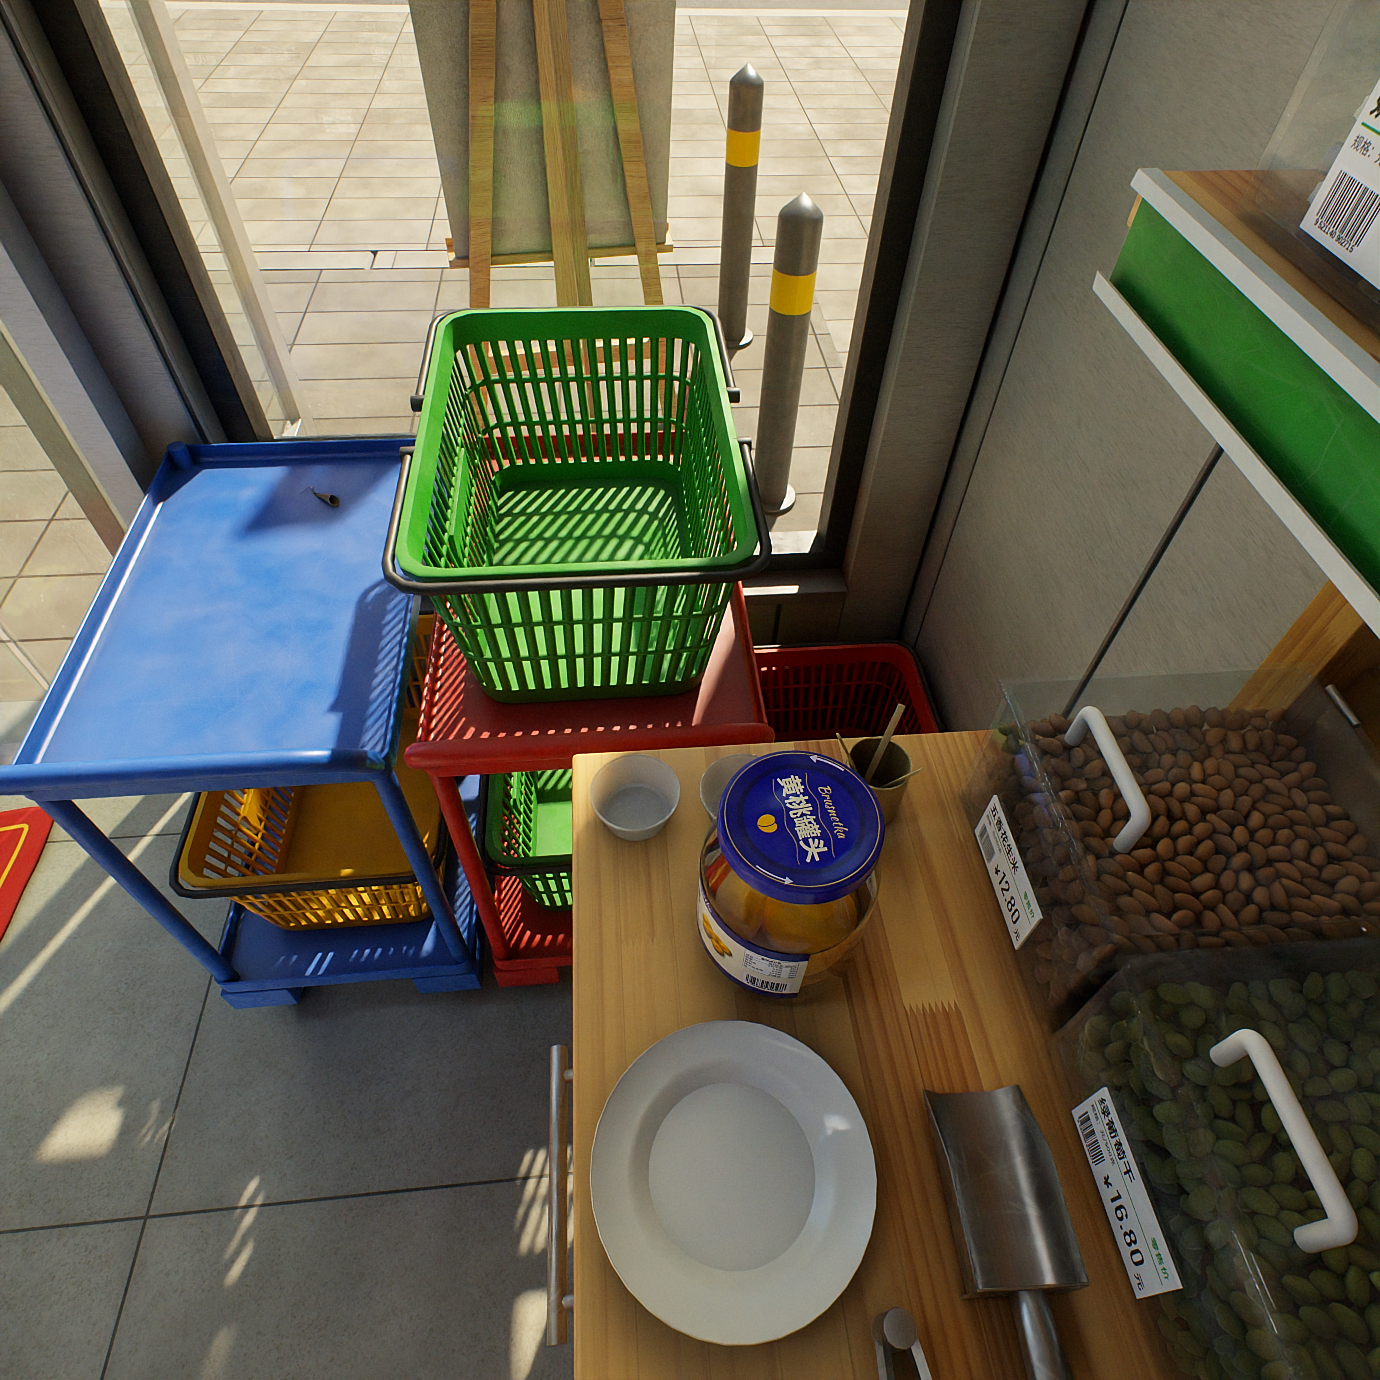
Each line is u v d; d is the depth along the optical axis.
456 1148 1.235
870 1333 0.426
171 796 1.595
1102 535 0.920
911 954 0.550
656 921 0.560
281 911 1.182
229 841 1.539
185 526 1.081
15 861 1.492
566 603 0.774
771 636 1.575
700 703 0.922
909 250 1.111
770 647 1.457
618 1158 0.459
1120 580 0.892
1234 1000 0.443
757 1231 0.448
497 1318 1.112
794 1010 0.526
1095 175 0.900
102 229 0.969
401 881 1.078
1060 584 1.013
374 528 1.089
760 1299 0.422
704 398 0.994
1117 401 0.881
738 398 0.915
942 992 0.535
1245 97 0.689
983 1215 0.458
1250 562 0.709
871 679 1.520
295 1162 1.219
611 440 1.124
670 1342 0.421
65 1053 1.304
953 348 1.170
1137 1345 0.426
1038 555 1.062
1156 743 0.553
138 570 1.028
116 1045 1.313
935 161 1.011
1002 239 1.064
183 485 1.133
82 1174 1.203
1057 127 0.968
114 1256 1.144
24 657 1.800
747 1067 0.494
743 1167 0.467
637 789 0.625
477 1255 1.155
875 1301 0.434
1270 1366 0.353
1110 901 0.487
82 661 0.933
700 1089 0.492
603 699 0.922
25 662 1.791
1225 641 0.743
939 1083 0.501
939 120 0.993
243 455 1.170
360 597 1.010
